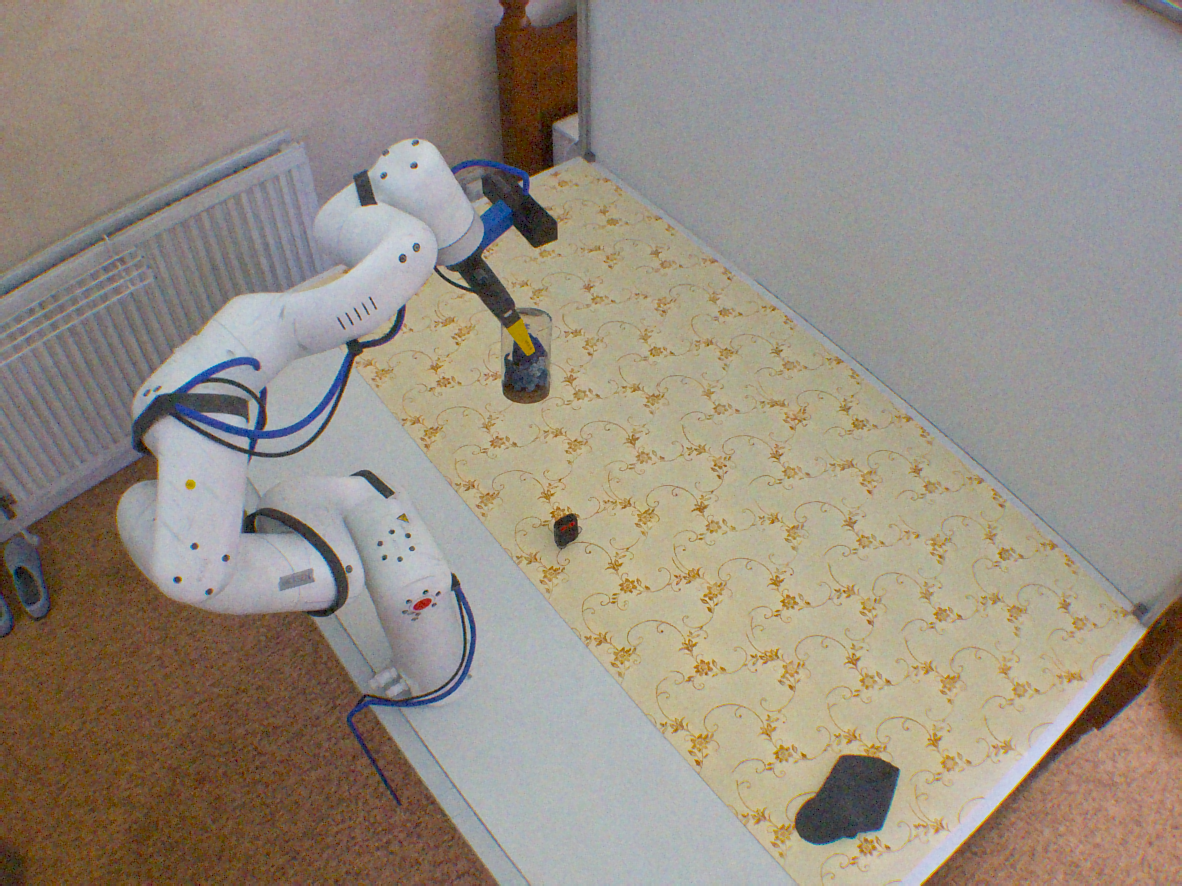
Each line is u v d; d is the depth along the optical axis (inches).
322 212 35.44
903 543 55.07
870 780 45.83
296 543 37.21
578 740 47.74
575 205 75.01
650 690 49.39
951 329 55.37
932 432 60.61
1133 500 48.75
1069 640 50.59
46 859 66.59
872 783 45.49
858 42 49.54
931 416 60.79
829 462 58.89
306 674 79.19
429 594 40.63
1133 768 72.06
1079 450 50.86
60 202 70.82
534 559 54.49
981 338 53.58
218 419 29.88
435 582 40.62
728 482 57.93
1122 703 62.67
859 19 48.51
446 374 63.46
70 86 64.77
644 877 43.14
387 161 35.59
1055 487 53.91
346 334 33.81
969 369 55.70
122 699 76.77
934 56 45.70
